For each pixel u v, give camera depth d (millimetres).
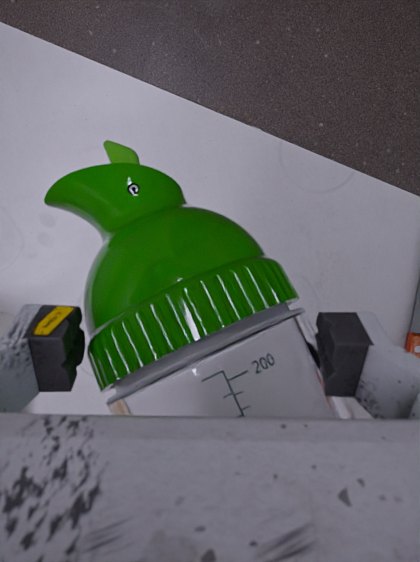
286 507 59
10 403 103
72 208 143
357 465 65
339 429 71
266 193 401
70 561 52
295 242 409
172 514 58
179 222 121
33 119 380
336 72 1104
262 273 118
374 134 1131
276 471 64
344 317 115
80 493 60
